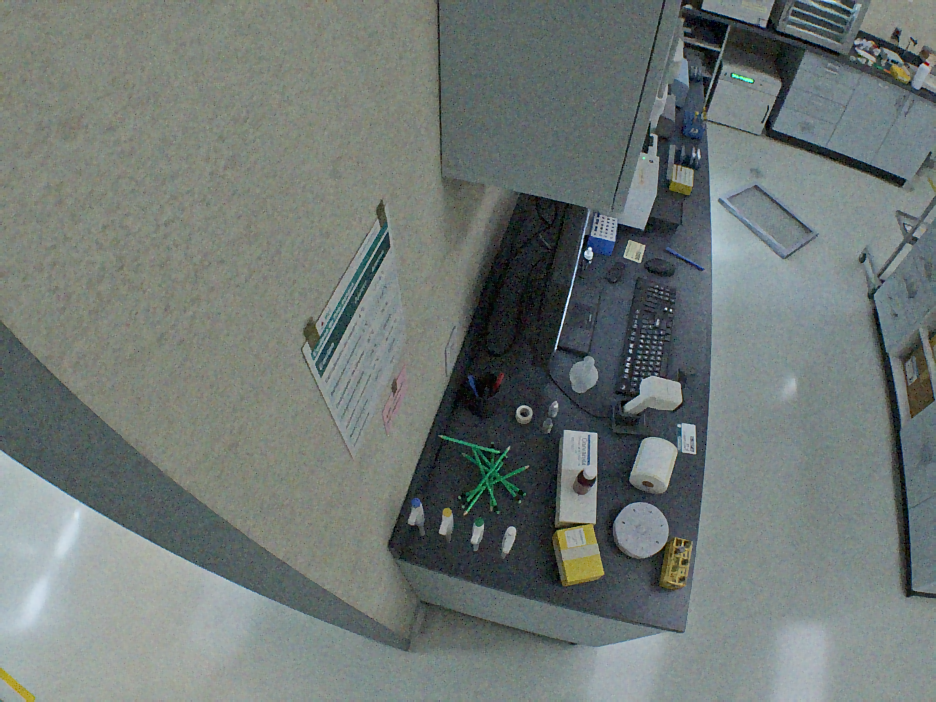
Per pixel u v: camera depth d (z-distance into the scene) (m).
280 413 0.473
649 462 1.200
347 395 0.633
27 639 1.608
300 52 0.343
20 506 1.947
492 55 0.603
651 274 1.664
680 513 1.219
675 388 1.224
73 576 1.805
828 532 2.045
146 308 0.270
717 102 3.751
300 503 0.565
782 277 2.932
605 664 1.765
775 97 3.532
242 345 0.383
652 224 1.787
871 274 3.007
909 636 1.734
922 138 3.227
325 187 0.448
